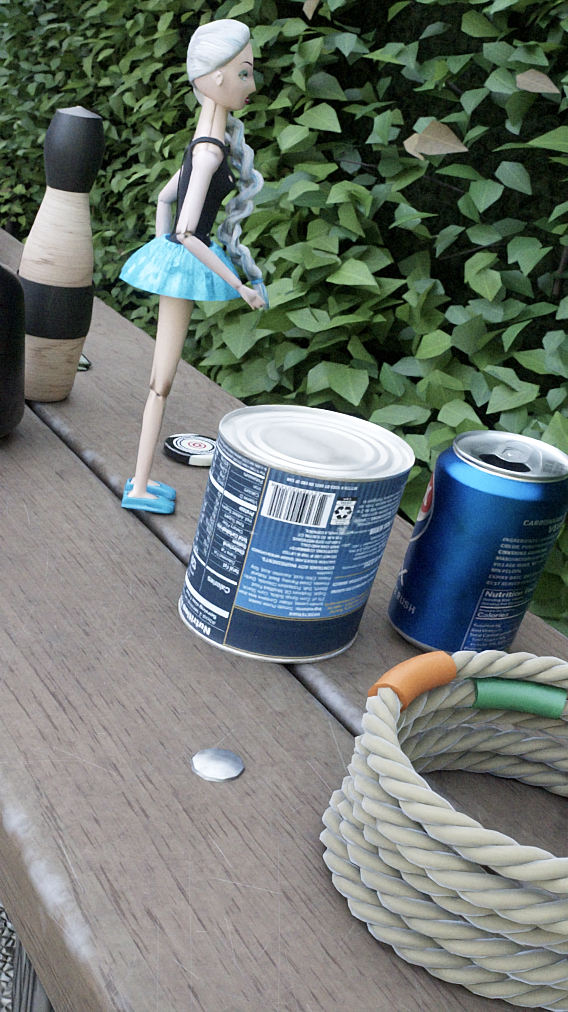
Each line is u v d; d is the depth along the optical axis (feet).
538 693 1.457
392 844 1.211
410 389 3.873
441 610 1.749
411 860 1.157
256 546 1.625
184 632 1.754
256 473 1.580
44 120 6.860
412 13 4.335
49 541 1.953
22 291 2.167
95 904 1.216
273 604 1.663
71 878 1.244
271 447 1.636
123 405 2.628
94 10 5.410
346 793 1.347
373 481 1.583
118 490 2.229
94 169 2.322
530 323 4.000
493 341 3.805
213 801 1.402
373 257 4.052
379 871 1.233
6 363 2.172
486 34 3.689
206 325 4.975
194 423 2.598
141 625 1.752
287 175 4.529
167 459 2.377
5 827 1.324
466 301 4.185
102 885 1.243
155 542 2.017
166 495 2.176
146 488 2.110
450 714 1.473
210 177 1.760
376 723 1.262
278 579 1.641
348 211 3.991
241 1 4.716
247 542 1.630
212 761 1.460
